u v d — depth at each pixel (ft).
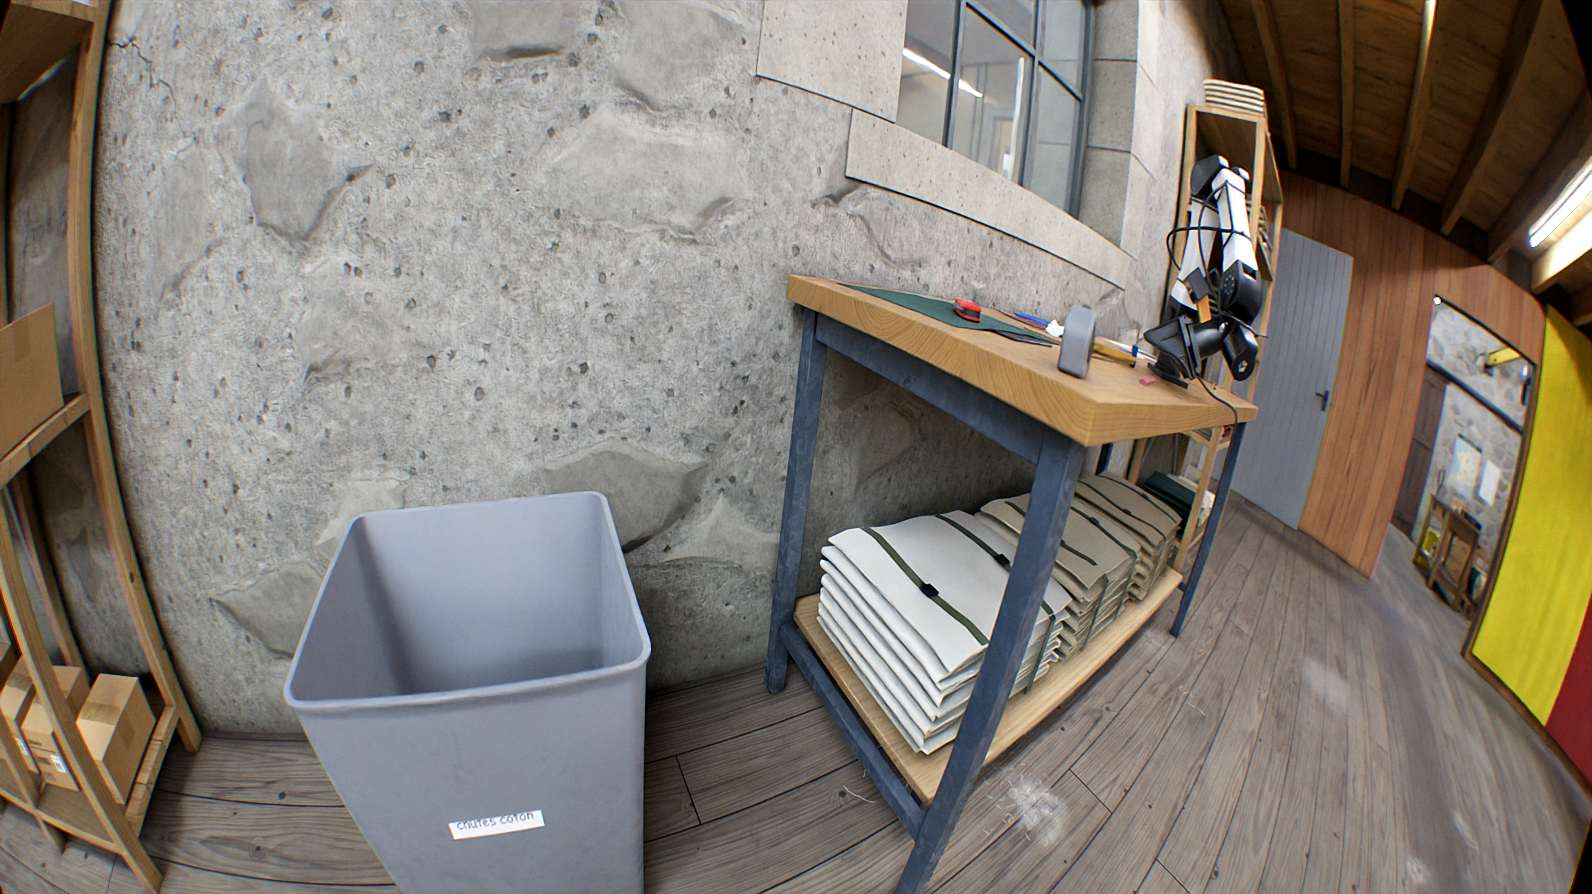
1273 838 2.350
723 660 3.987
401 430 2.274
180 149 0.948
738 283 3.078
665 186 2.662
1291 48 5.057
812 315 3.063
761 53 2.640
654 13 2.280
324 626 1.406
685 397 3.140
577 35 2.129
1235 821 2.637
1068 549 3.749
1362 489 7.337
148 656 1.170
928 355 2.072
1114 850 2.696
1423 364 5.076
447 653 2.351
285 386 1.791
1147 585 4.560
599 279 2.646
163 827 0.887
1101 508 4.689
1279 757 3.094
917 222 3.608
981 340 1.981
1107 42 4.837
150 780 0.862
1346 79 3.813
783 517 3.541
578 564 2.655
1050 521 1.665
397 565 2.096
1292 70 5.616
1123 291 5.636
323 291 1.808
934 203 3.612
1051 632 3.165
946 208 3.686
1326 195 7.511
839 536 3.506
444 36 1.763
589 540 2.653
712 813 2.918
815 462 3.823
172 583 1.413
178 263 1.135
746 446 3.477
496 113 2.061
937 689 2.576
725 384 3.253
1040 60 4.705
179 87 0.808
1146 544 4.220
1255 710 3.750
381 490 2.285
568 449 2.851
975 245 3.981
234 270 1.420
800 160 3.007
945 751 2.750
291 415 1.851
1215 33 5.744
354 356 2.010
